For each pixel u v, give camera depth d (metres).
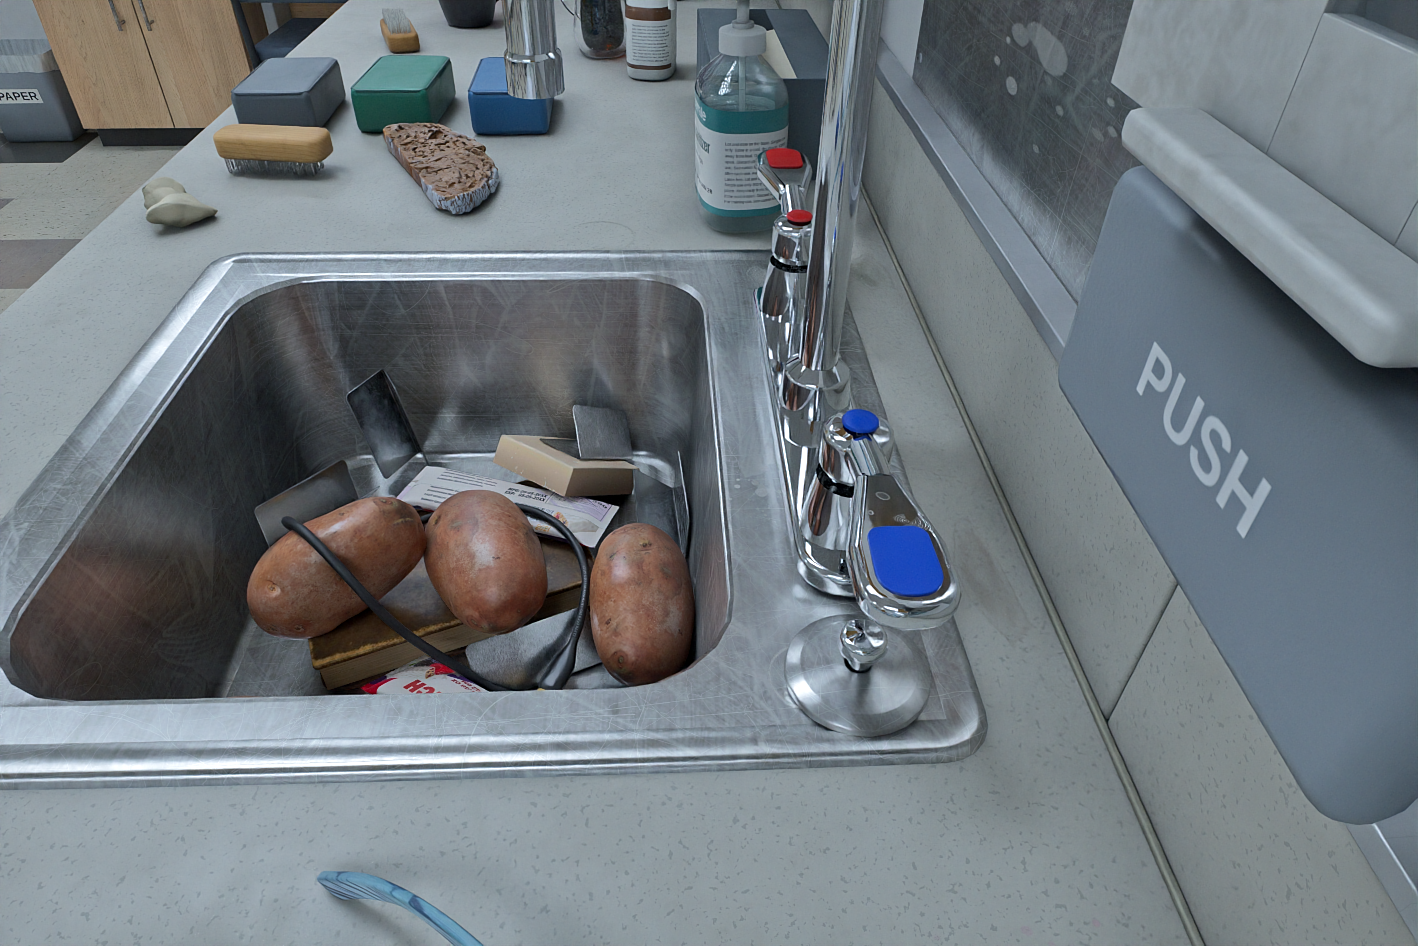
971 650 0.385
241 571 0.574
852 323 0.587
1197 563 0.127
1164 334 0.135
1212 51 0.124
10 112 3.150
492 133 0.844
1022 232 0.472
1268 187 0.103
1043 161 0.448
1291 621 0.108
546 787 0.330
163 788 0.325
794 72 0.742
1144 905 0.301
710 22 0.858
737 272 0.640
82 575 0.428
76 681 0.417
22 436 0.482
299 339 0.639
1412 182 0.091
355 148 0.815
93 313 0.582
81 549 0.428
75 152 3.162
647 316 0.651
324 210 0.711
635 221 0.707
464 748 0.338
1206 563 0.125
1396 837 0.214
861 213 0.729
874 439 0.370
